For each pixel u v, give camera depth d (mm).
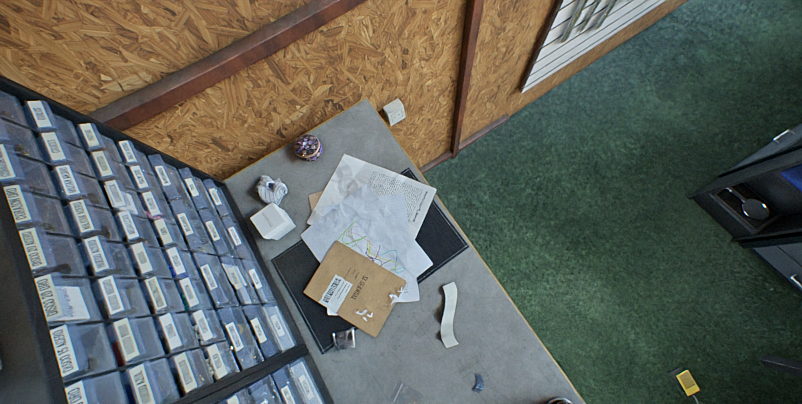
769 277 1439
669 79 1738
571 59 1462
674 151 1626
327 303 592
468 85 1096
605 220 1546
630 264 1482
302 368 555
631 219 1543
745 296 1422
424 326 579
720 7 1835
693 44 1779
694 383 1314
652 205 1552
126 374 306
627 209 1558
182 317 386
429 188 650
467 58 951
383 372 563
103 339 293
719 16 1817
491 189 1634
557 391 537
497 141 1707
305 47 641
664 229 1522
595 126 1693
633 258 1488
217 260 512
